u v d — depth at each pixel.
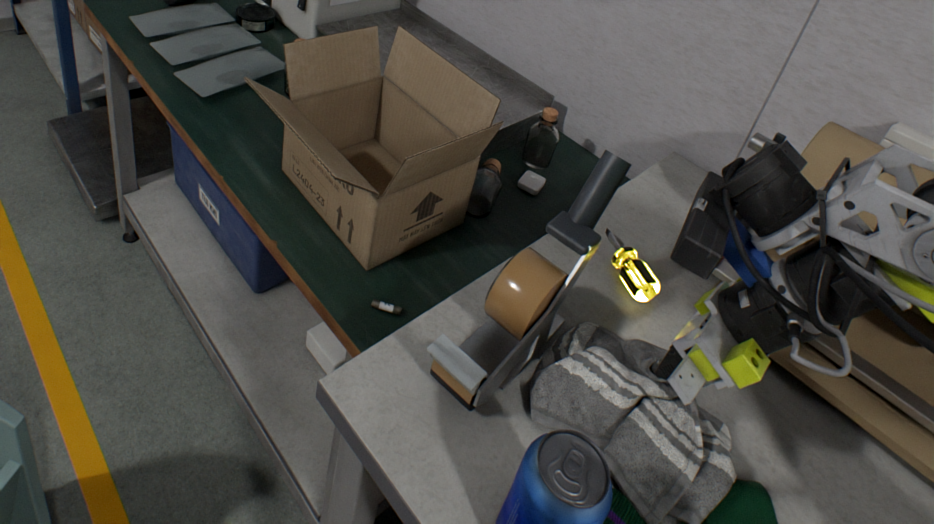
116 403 1.287
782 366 0.676
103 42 1.355
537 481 0.427
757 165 0.472
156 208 1.533
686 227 0.478
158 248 1.429
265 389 1.188
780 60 0.894
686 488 0.532
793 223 0.457
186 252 1.434
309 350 1.273
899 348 0.743
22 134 1.929
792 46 0.877
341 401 0.567
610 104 1.126
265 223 0.871
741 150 0.965
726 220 0.498
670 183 0.957
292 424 1.140
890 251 0.410
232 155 0.982
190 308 1.318
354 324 0.755
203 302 1.328
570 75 1.178
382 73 1.167
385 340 0.631
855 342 0.738
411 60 0.968
